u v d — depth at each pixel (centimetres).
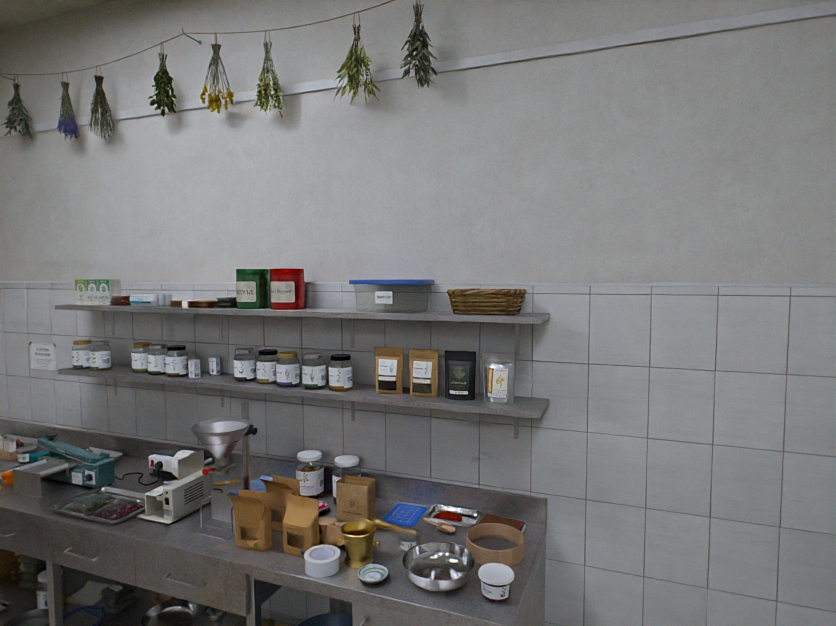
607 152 188.1
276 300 220.6
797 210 169.0
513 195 200.9
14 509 217.5
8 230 305.6
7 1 266.5
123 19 264.4
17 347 309.4
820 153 165.9
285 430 245.3
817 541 172.8
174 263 262.7
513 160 200.0
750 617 181.3
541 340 200.6
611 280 190.3
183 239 259.7
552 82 193.2
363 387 221.5
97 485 236.0
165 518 206.3
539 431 203.1
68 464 244.3
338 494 205.5
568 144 192.6
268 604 255.3
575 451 198.7
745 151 173.1
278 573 171.1
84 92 277.1
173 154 258.5
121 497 228.5
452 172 208.8
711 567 184.6
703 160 177.5
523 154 198.6
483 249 206.4
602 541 197.3
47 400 302.9
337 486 205.5
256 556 180.5
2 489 237.9
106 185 275.8
